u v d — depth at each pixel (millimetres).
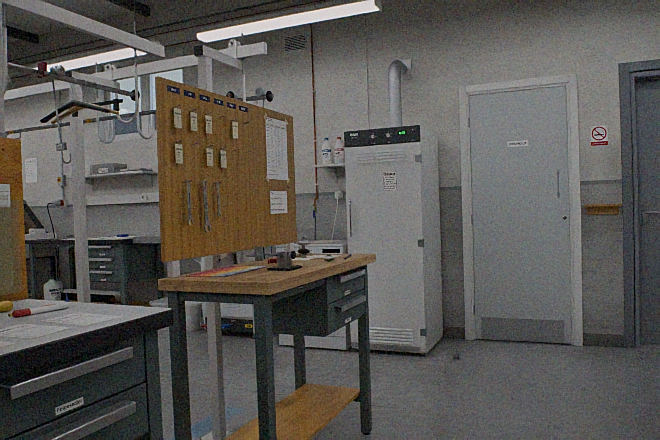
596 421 2746
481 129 4473
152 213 5871
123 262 5283
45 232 6100
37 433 1017
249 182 2473
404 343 4107
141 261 5574
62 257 6451
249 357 4241
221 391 2690
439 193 4627
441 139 4603
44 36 6459
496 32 4391
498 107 4413
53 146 6450
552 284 4295
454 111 4551
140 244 5512
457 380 3510
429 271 4198
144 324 1237
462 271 4572
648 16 3946
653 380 3321
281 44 5176
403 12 4693
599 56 4093
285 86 5174
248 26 4316
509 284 4428
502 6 4363
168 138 1972
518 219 4382
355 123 4906
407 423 2840
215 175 2234
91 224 6240
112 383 1195
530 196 4339
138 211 5949
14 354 937
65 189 6391
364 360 2699
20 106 6666
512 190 4393
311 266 2222
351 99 4913
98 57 4967
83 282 3013
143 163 5898
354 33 4879
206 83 2631
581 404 2991
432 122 4628
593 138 4131
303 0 5068
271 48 5220
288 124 2829
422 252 4033
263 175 2587
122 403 1202
